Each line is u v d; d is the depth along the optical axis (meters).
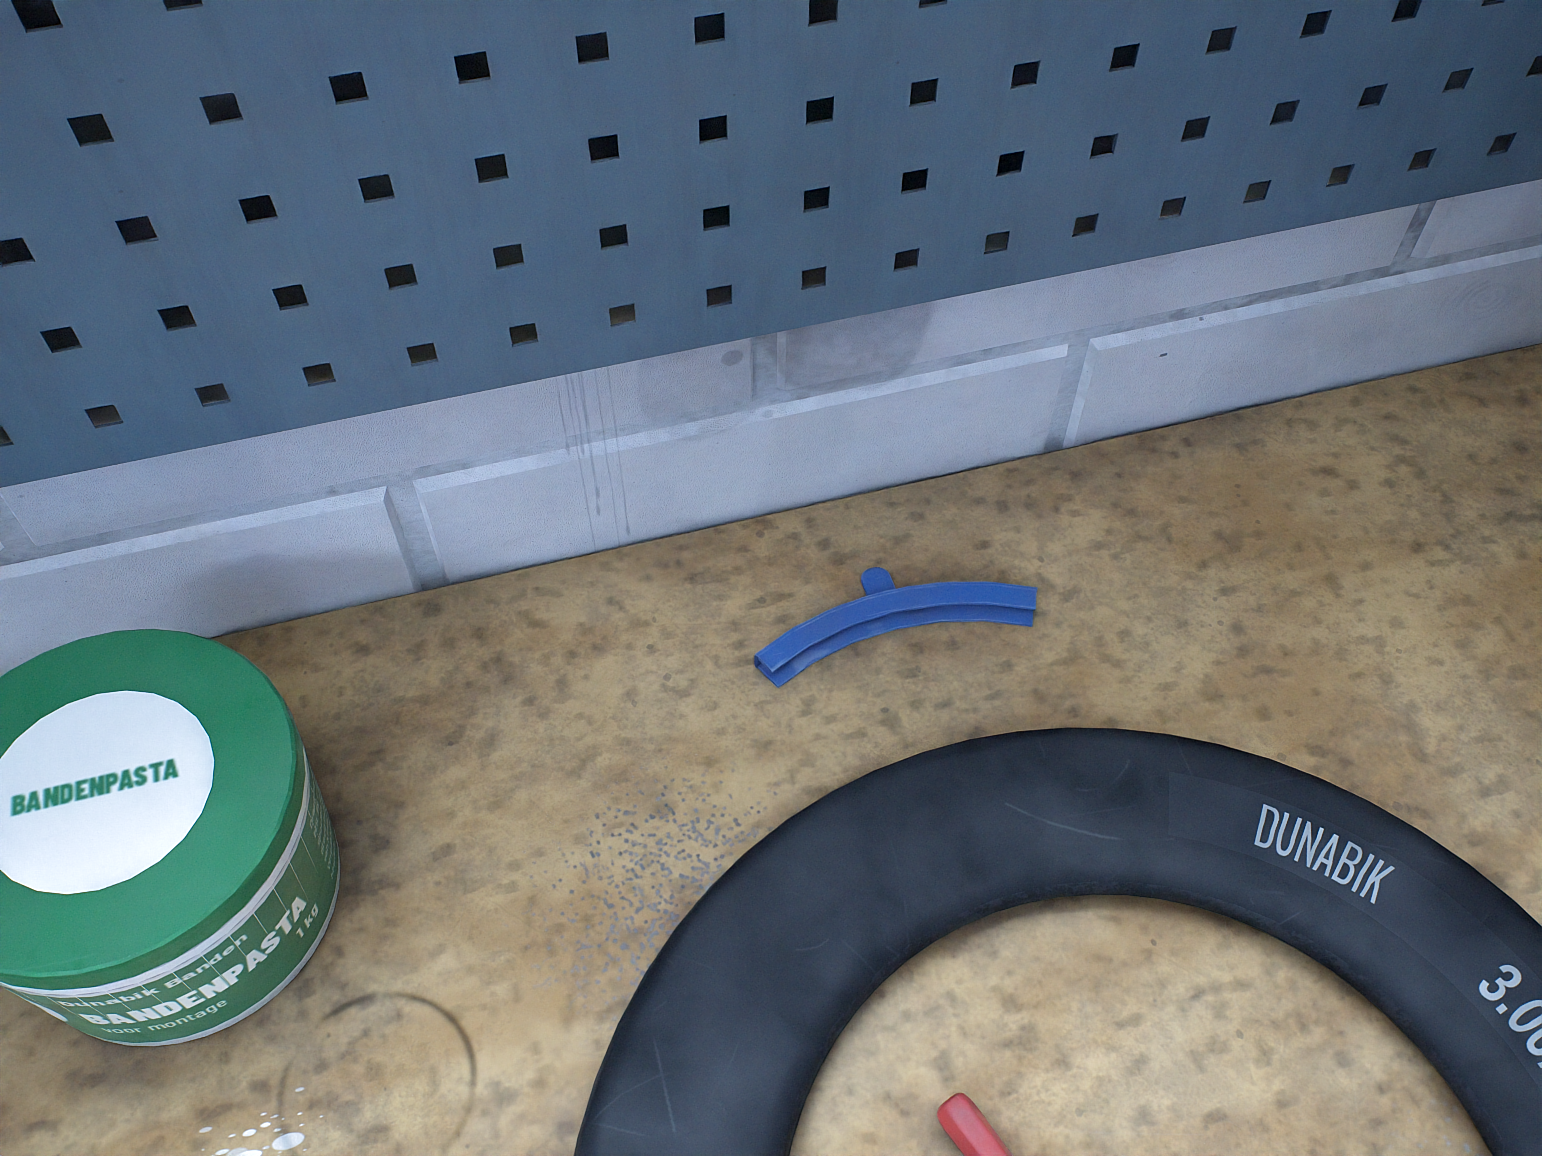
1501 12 0.539
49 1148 0.519
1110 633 0.651
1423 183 0.604
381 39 0.423
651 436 0.635
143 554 0.600
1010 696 0.632
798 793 0.603
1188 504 0.696
